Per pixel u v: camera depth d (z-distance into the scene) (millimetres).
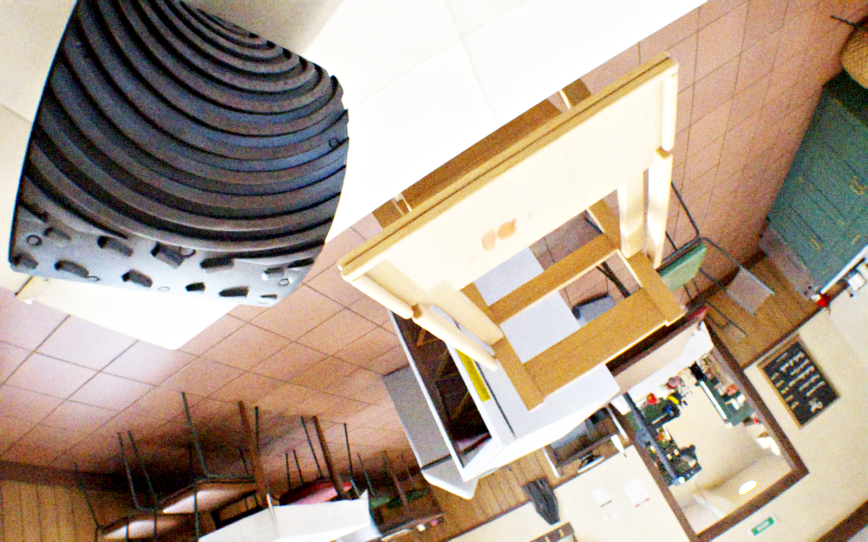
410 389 2655
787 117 2452
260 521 1844
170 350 1678
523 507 4815
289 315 1841
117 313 371
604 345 855
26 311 1188
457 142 397
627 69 1541
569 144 493
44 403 1562
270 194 184
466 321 773
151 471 2527
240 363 1969
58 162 126
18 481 1750
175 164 153
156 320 402
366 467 4537
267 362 2058
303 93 202
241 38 185
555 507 4635
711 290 4974
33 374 1407
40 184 125
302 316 1887
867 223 2509
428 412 2570
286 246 202
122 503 2278
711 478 9354
